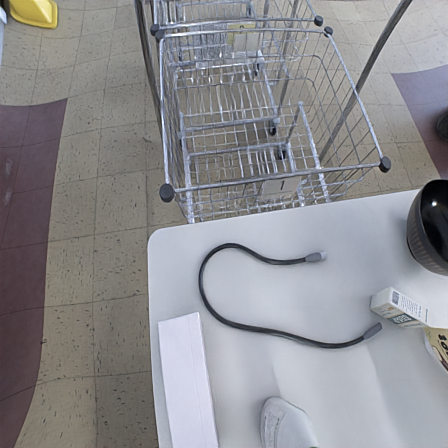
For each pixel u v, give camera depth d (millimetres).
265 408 384
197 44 1289
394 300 415
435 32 2194
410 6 2324
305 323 457
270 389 418
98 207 1431
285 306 465
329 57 1981
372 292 482
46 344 1165
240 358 432
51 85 1733
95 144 1570
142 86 1748
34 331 1181
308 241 510
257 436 391
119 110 1668
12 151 1525
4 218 1370
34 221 1376
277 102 1769
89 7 2065
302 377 426
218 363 427
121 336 1216
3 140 1548
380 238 522
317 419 403
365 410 409
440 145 1766
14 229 1351
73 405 1088
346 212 537
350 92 1861
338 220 529
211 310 447
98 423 1072
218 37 1239
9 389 1105
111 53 1858
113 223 1405
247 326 442
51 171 1491
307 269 490
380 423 403
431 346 446
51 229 1368
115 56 1847
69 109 1659
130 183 1493
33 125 1603
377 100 1864
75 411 1080
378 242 518
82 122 1623
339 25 2170
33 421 1069
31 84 1725
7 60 1776
